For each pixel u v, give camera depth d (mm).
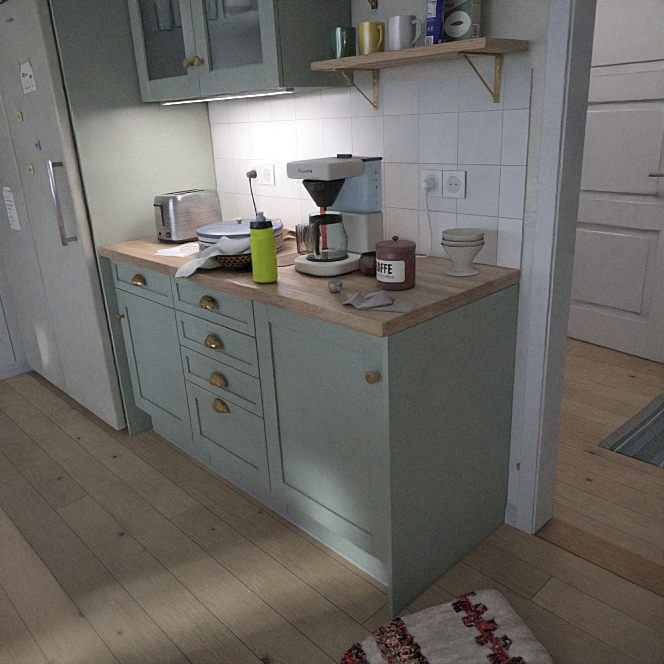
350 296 1627
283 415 1912
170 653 1656
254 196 2649
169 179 2678
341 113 2151
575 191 1721
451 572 1891
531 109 1657
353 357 1593
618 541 1987
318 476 1861
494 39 1495
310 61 1938
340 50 1886
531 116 1662
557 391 1927
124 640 1706
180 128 2663
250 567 1956
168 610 1802
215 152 2774
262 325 1848
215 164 2817
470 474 1863
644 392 2985
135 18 2366
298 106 2299
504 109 1703
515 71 1651
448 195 1904
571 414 2810
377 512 1682
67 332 2925
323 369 1700
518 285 1821
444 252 1985
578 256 3544
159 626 1746
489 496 1983
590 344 3609
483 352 1763
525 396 1904
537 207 1707
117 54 2413
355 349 1567
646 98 3031
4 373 3551
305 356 1745
